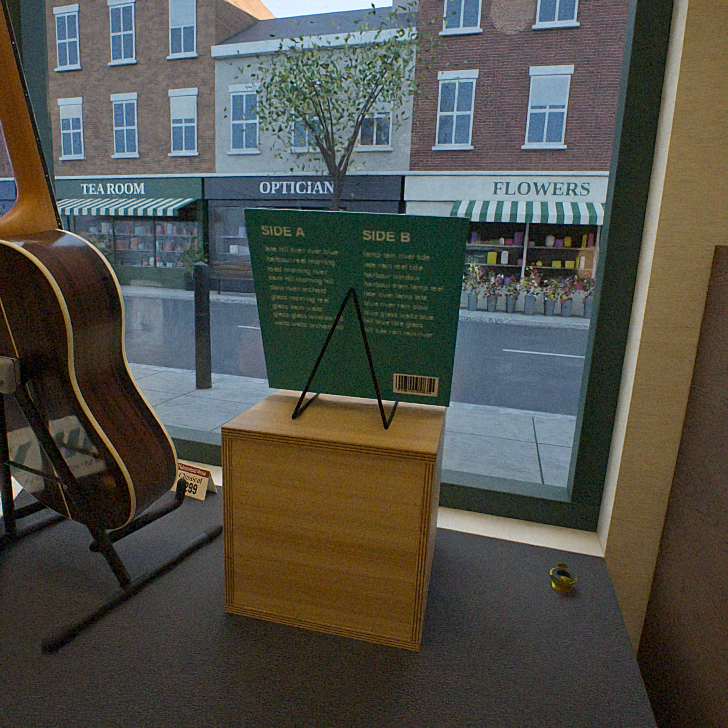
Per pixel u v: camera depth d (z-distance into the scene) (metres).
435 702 0.598
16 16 1.185
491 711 0.588
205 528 0.966
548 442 2.873
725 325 0.707
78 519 0.826
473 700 0.603
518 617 0.755
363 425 0.711
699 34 0.737
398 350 0.766
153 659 0.641
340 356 0.793
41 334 0.665
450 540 0.964
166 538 0.924
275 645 0.678
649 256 0.833
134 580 0.768
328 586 0.692
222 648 0.667
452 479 1.104
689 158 0.772
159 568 0.806
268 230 0.697
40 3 1.229
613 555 0.921
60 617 0.705
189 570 0.832
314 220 0.676
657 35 0.826
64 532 0.923
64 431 0.735
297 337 0.788
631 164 0.873
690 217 0.787
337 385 0.827
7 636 0.663
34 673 0.606
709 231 0.782
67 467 0.713
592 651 0.689
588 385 0.964
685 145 0.770
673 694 0.738
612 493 0.919
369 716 0.575
